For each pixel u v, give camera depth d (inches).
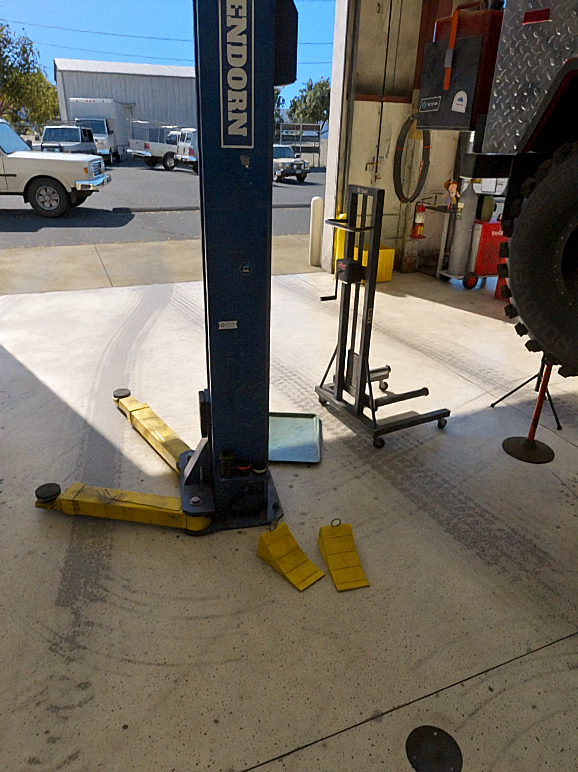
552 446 135.63
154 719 70.52
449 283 279.24
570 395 162.66
